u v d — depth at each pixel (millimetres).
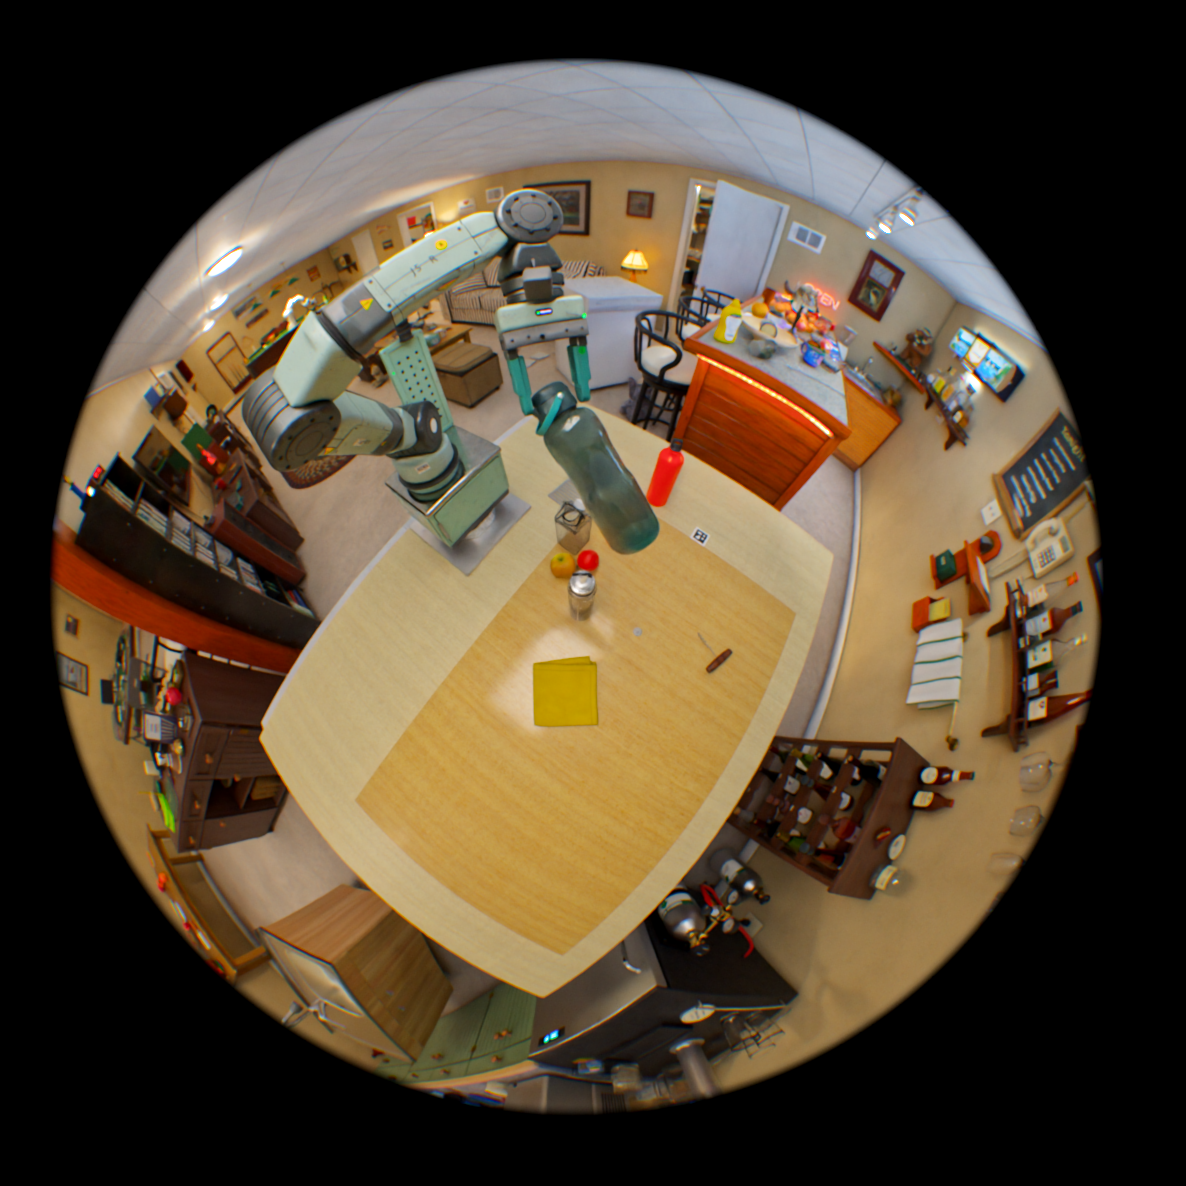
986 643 398
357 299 141
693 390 1056
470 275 193
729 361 820
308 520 1790
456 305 2643
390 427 390
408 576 839
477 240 150
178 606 532
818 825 615
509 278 204
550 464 997
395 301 161
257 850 813
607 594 824
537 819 607
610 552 871
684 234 1501
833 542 1756
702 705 714
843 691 1191
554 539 886
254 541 1120
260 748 792
